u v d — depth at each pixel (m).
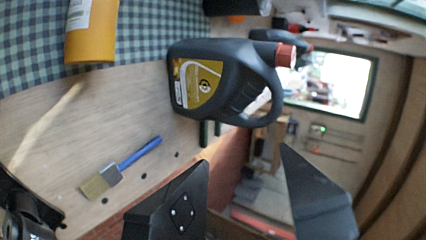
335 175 2.953
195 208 0.119
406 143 1.439
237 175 3.575
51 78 0.174
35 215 0.117
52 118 0.187
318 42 2.477
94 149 0.264
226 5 0.382
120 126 0.309
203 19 0.444
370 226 1.607
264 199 3.677
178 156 0.487
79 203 0.235
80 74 0.219
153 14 0.309
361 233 1.708
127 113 0.319
